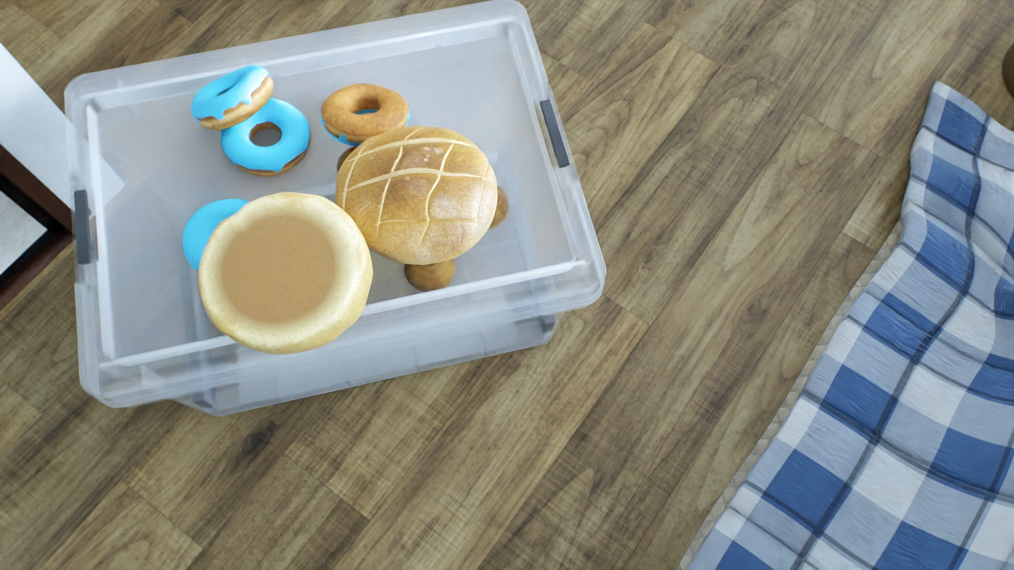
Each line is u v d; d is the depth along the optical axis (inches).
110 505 41.55
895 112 50.79
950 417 41.99
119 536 41.02
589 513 41.75
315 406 43.54
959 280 44.70
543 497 42.00
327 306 30.12
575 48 52.18
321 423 43.22
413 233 31.26
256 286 30.39
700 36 52.67
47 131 40.91
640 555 41.05
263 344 30.11
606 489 42.20
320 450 42.71
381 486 42.09
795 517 40.60
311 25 52.54
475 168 32.31
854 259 47.11
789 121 50.43
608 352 44.87
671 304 45.94
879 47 52.56
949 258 44.87
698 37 52.63
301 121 35.21
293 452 42.65
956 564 37.54
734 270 46.75
